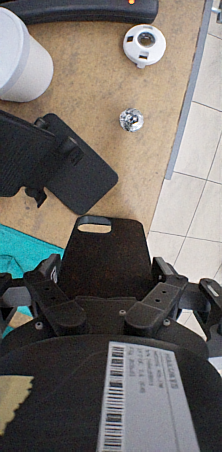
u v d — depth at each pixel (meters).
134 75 0.165
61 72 0.161
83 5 0.105
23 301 0.108
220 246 1.361
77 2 0.103
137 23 0.132
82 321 0.065
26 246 0.266
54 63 0.155
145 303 0.083
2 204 0.233
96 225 0.253
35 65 0.120
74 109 0.182
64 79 0.165
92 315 0.082
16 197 0.230
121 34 0.142
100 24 0.136
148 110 0.184
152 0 0.103
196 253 1.386
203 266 1.454
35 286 0.090
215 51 0.730
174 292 0.093
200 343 0.066
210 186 1.128
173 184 1.122
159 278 0.134
